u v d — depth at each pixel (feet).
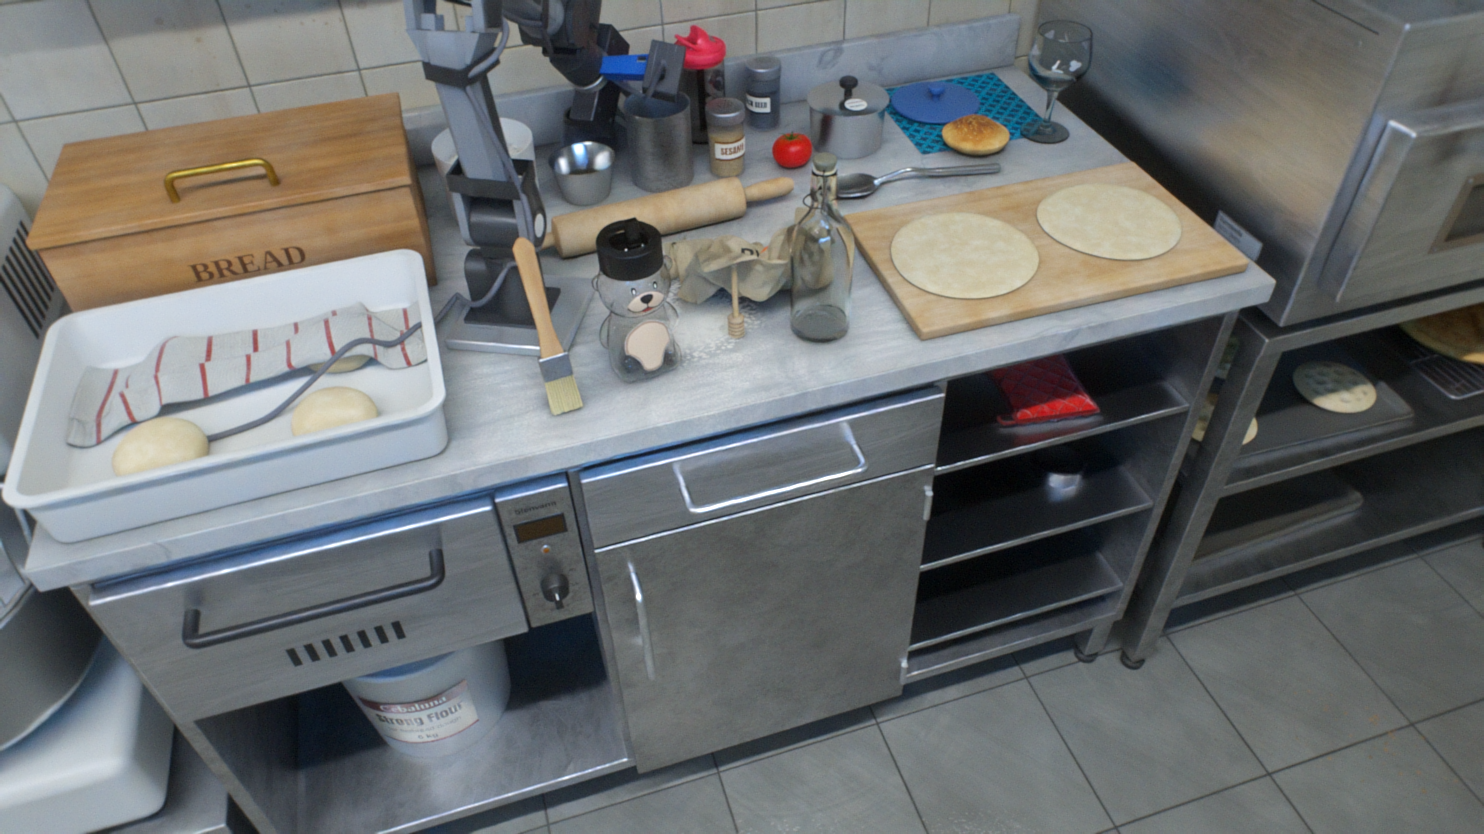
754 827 5.577
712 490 4.044
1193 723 5.965
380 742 5.418
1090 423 4.716
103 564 3.315
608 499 3.897
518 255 3.462
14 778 4.260
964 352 3.919
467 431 3.667
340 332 3.820
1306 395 5.585
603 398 3.779
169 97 4.614
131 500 3.268
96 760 4.316
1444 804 5.570
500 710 5.475
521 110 5.066
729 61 5.253
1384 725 5.923
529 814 5.665
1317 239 4.077
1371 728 5.911
